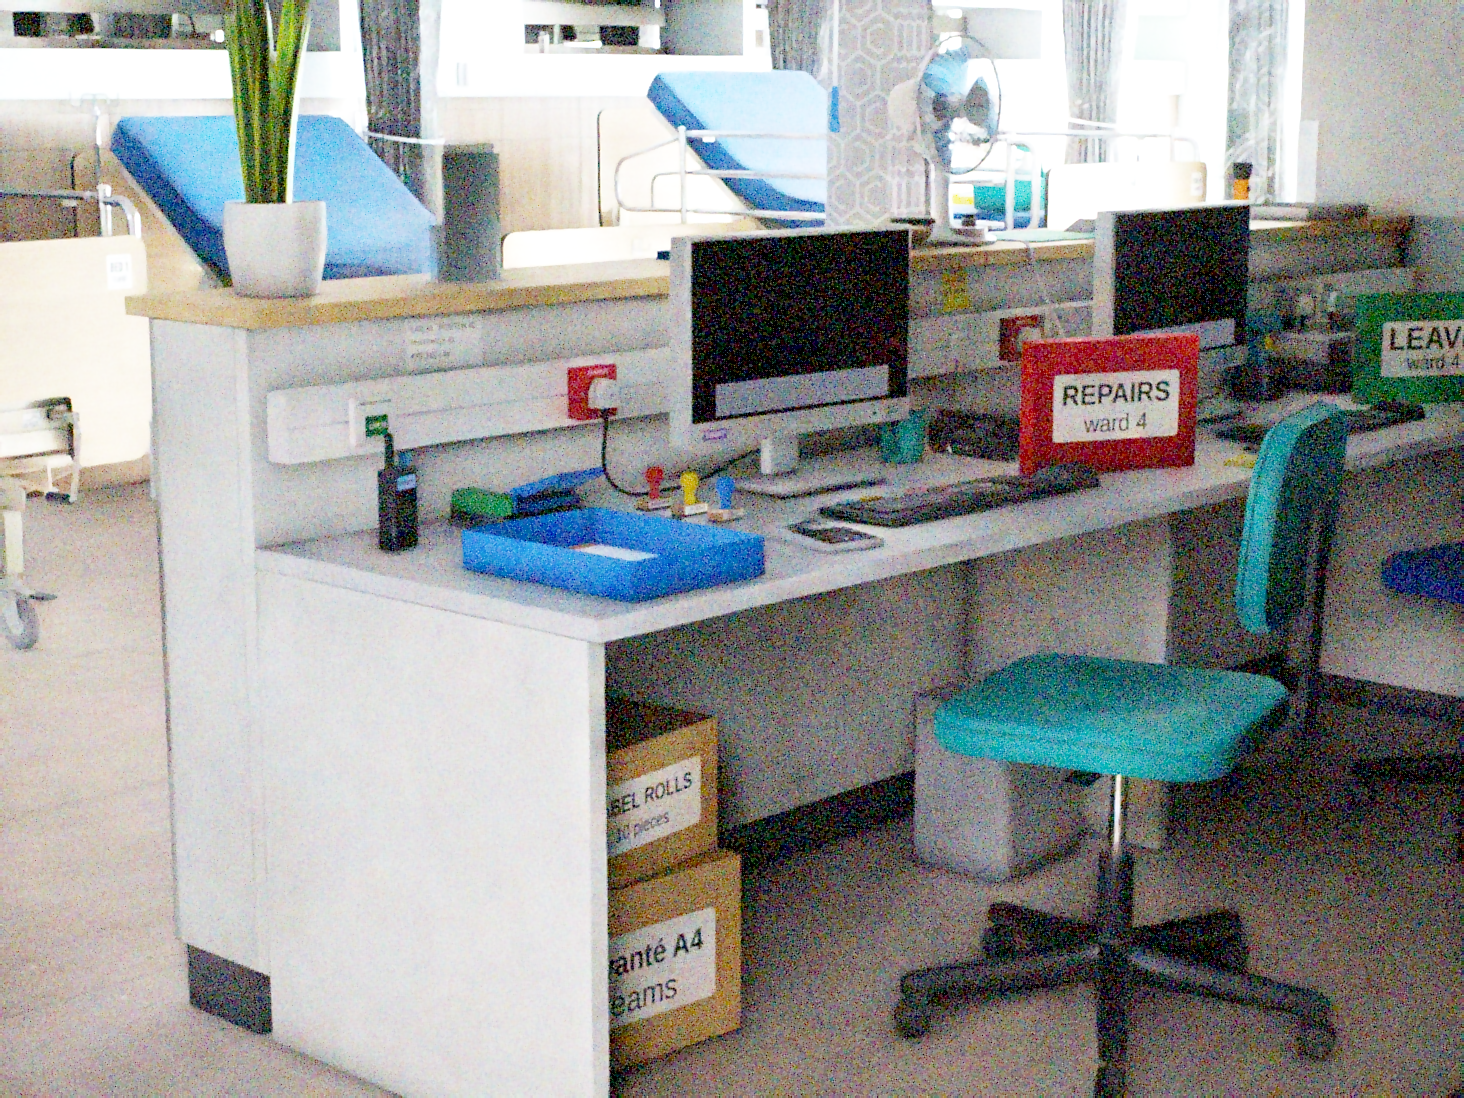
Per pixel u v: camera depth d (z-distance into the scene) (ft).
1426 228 19.024
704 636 13.754
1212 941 12.557
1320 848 14.831
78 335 18.649
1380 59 19.090
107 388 18.922
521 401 12.301
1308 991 11.651
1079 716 11.349
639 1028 11.541
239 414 11.318
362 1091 11.249
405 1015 11.091
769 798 14.351
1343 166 19.432
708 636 13.778
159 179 25.207
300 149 26.674
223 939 12.009
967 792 14.223
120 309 18.928
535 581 10.550
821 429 13.186
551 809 10.210
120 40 29.146
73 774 16.415
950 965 11.949
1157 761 10.975
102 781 16.251
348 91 29.798
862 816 15.184
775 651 14.221
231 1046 11.774
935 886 14.131
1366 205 18.842
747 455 13.307
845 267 13.136
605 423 12.547
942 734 11.486
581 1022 10.268
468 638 10.422
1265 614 10.841
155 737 17.348
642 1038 11.564
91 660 19.665
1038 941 12.508
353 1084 11.328
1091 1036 11.902
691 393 12.474
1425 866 14.487
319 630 11.129
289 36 11.760
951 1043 11.816
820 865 14.511
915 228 14.887
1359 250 18.653
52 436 18.679
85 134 27.357
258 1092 11.236
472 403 12.066
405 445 11.785
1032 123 40.291
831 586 10.908
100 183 26.156
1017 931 12.686
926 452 14.336
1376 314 16.360
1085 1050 11.729
